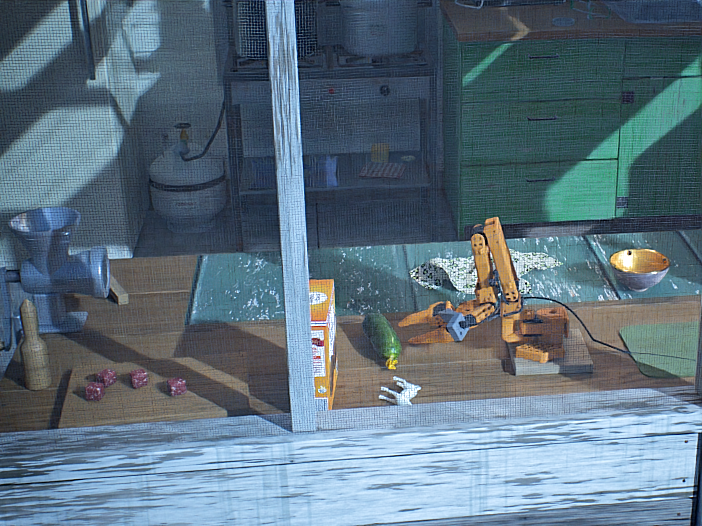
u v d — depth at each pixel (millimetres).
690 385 1971
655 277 2351
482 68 4501
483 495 1905
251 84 4487
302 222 1697
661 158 4751
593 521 1957
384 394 2010
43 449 1775
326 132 5150
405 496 1884
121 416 1899
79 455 1761
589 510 1948
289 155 1656
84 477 1767
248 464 1801
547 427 1857
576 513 1946
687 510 1978
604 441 1902
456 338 2032
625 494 1947
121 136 4460
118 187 4388
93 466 1763
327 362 1782
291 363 1778
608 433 1878
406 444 1830
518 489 1911
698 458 1942
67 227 2132
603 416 1877
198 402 1941
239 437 1811
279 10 1581
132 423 1771
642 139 4708
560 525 1950
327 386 1922
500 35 4441
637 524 1973
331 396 1804
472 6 4832
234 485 1829
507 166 4664
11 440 1798
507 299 2068
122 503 1811
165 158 4818
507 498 1915
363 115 5144
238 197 4648
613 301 2357
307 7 4536
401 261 2531
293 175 1669
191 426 1787
